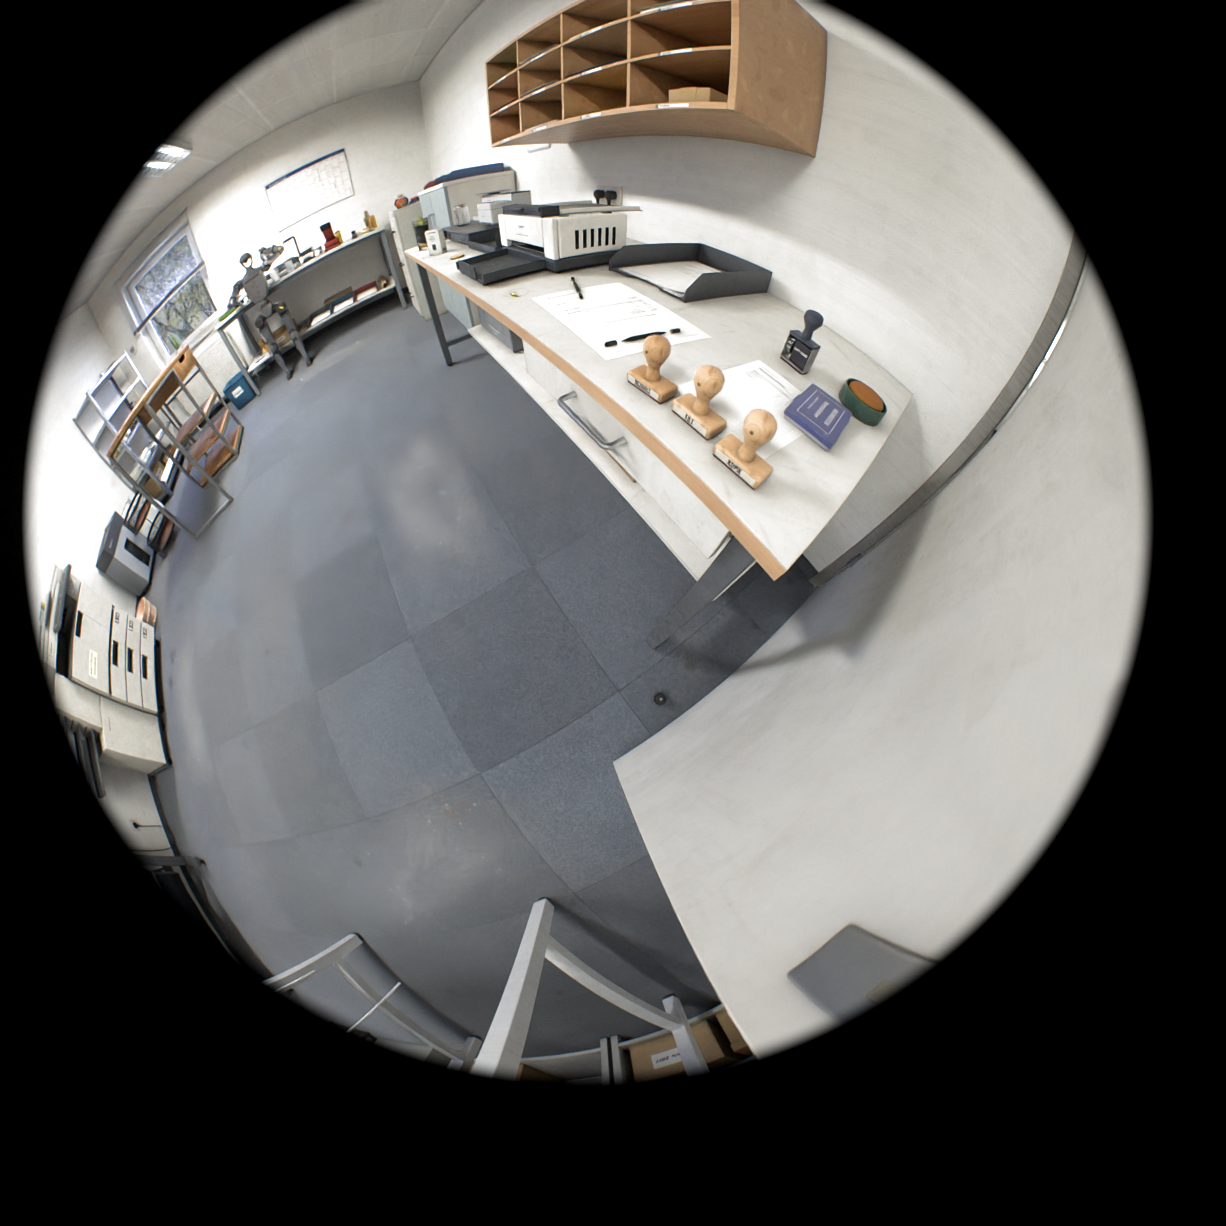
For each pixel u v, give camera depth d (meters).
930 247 0.230
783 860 0.116
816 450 0.339
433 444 1.415
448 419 1.504
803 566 1.059
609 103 0.384
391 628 0.970
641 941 0.396
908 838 0.053
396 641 0.947
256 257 1.294
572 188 0.932
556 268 0.625
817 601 0.836
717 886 0.127
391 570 1.084
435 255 0.915
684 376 0.404
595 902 0.506
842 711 0.254
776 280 0.622
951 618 0.187
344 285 2.256
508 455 1.365
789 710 0.370
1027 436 0.155
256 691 0.759
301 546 1.127
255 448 1.523
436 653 0.936
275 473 1.376
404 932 0.331
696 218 0.673
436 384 1.676
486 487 1.277
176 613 0.839
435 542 1.148
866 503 0.723
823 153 0.262
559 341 0.452
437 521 1.195
